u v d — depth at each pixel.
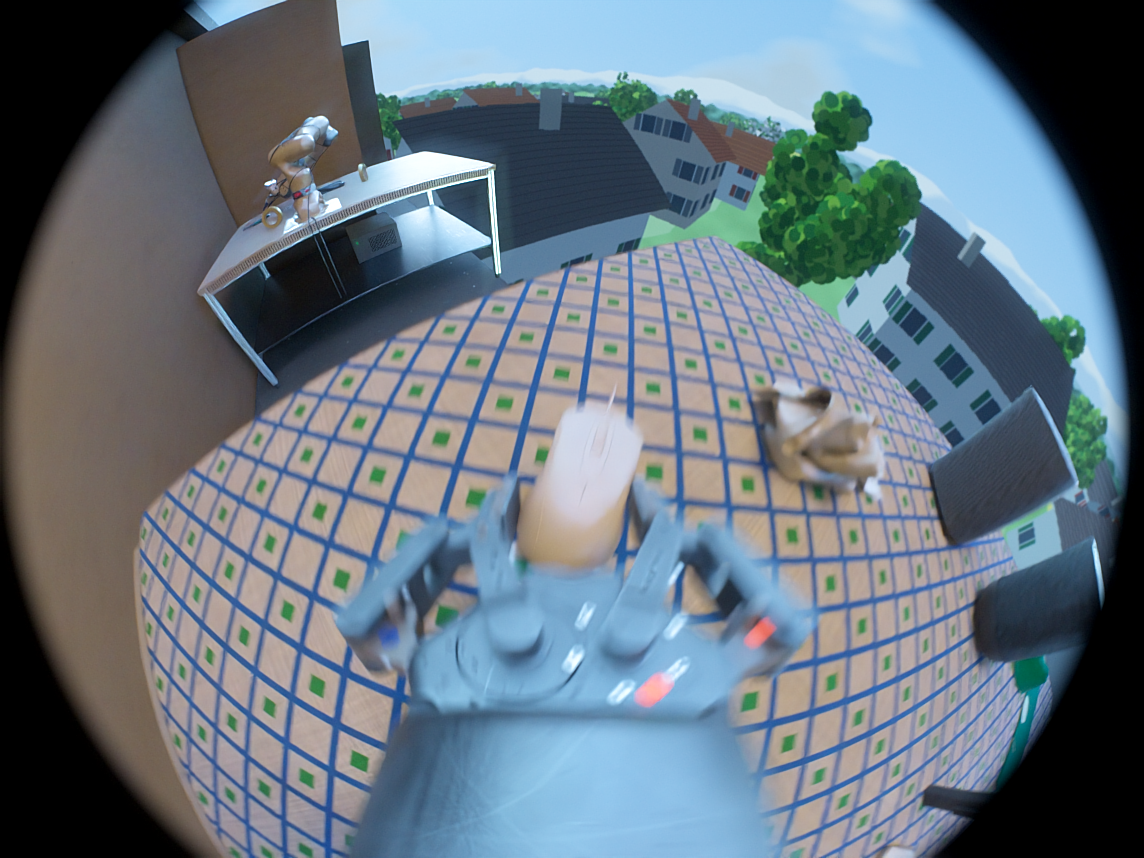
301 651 0.165
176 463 0.522
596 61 5.915
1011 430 0.133
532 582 0.085
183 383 0.642
